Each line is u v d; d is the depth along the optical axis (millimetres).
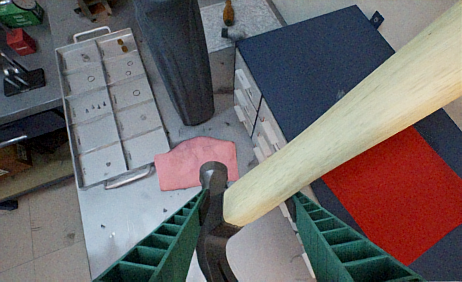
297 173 112
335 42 404
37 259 1268
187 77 390
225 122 568
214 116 574
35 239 1304
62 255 1275
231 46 654
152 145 542
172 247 85
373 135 91
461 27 72
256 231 478
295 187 117
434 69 75
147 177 518
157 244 97
